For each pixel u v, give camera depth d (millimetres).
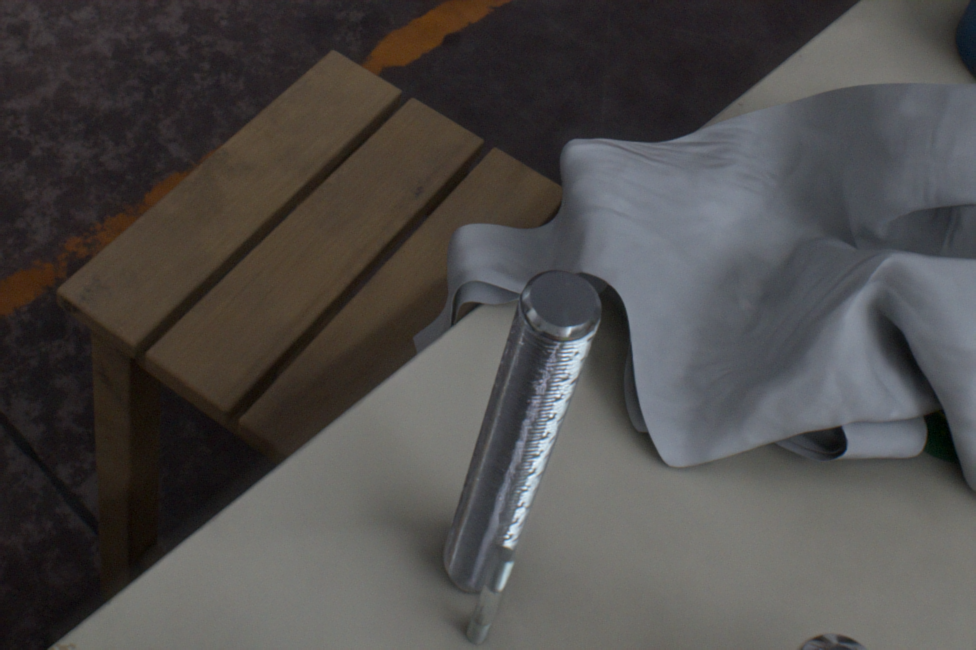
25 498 1349
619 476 631
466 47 1860
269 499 598
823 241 703
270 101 1742
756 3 2010
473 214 1080
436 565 590
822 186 756
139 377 1040
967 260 638
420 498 609
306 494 602
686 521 621
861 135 716
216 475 1395
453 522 569
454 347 664
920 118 693
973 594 618
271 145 1096
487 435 516
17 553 1312
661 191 700
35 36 1757
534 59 1864
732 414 634
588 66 1870
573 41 1899
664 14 1964
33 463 1375
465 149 1123
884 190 693
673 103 1847
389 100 1147
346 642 562
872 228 707
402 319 1005
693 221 696
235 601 566
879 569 619
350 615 570
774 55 1941
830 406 622
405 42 1849
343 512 599
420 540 596
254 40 1809
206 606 563
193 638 554
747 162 740
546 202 1099
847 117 728
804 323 639
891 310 648
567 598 588
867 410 627
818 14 2014
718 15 1980
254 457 1414
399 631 568
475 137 1134
